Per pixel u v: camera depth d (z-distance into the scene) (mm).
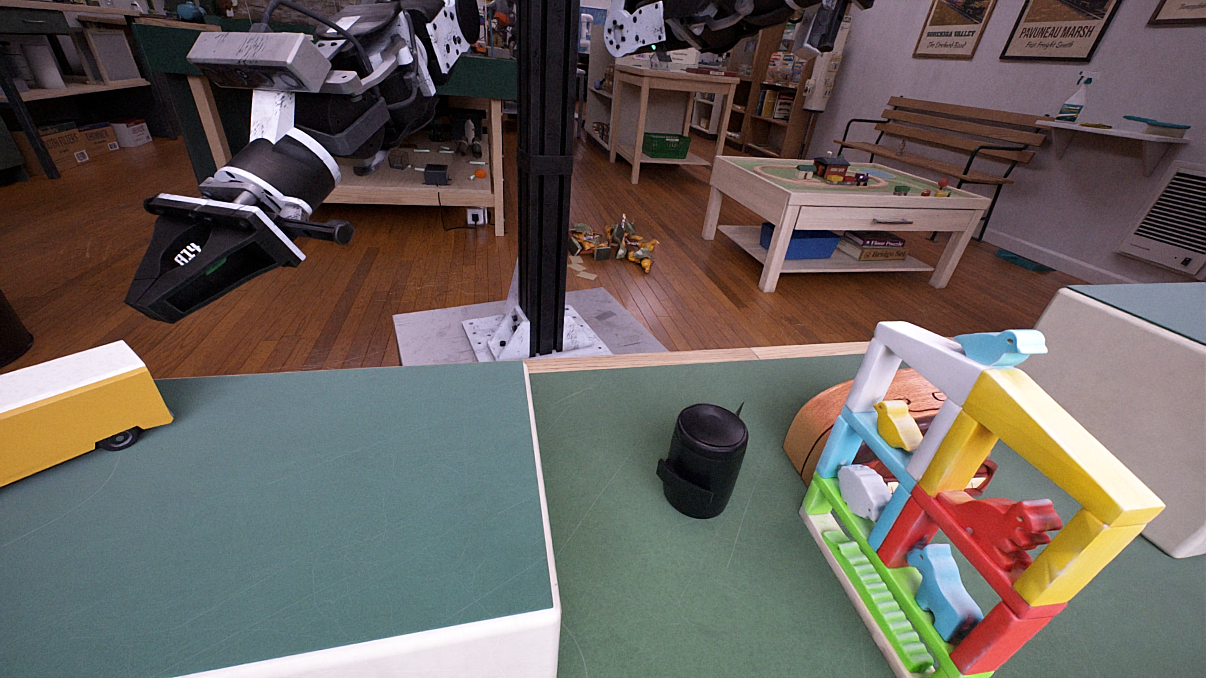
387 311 1809
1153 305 421
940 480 255
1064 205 2921
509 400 324
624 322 937
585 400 489
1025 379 227
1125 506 179
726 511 383
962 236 2361
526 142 628
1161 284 472
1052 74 2960
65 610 190
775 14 541
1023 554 228
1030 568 211
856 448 343
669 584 326
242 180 313
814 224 2128
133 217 2381
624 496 387
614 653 286
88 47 3206
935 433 258
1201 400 362
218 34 315
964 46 3481
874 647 303
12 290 1707
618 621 302
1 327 1355
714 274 2414
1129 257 2638
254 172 312
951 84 3591
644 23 639
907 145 3979
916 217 2233
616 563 336
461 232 2613
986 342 234
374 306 1833
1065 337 445
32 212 2321
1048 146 2993
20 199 2451
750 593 326
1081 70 2819
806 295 2287
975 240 3371
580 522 362
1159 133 2459
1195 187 2368
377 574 213
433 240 2475
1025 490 434
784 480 418
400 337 821
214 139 2109
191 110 2101
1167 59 2471
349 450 273
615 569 332
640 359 565
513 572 219
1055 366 453
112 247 2072
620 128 4562
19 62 2931
